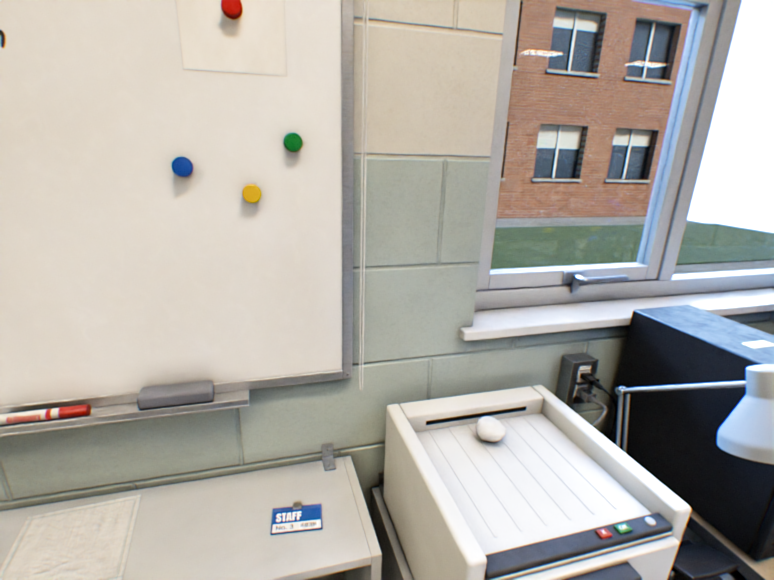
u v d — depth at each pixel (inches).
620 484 28.79
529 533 24.85
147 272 27.53
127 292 27.60
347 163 28.51
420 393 37.26
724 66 38.87
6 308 26.04
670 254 44.42
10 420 26.94
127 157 25.19
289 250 29.51
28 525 29.34
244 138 26.52
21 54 22.39
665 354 36.38
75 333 27.56
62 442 30.32
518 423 35.11
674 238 43.87
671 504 25.21
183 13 23.65
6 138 23.37
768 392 24.13
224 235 28.06
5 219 24.56
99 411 28.82
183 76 24.63
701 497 34.05
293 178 28.06
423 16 27.62
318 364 32.93
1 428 26.12
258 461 35.12
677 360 35.34
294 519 30.35
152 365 29.55
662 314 38.15
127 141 24.93
